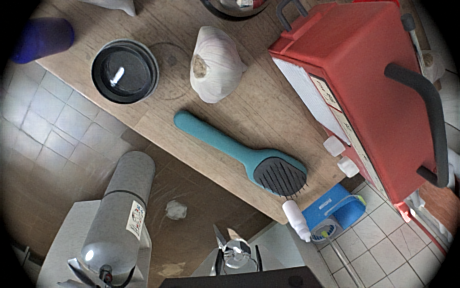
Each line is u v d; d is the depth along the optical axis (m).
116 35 0.198
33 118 0.956
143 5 0.189
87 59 0.203
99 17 0.186
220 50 0.174
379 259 1.250
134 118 0.245
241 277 0.089
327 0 0.214
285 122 0.284
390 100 0.154
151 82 0.193
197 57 0.185
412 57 0.138
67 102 0.956
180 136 0.267
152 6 0.191
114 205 0.803
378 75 0.141
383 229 1.337
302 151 0.315
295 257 1.316
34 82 0.875
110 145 1.113
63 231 1.010
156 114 0.247
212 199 1.442
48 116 0.969
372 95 0.149
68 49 0.194
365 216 1.479
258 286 0.080
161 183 1.300
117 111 0.237
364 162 0.215
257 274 0.090
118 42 0.179
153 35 0.205
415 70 0.144
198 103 0.250
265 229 1.686
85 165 1.145
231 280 0.087
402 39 0.130
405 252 1.157
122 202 0.828
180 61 0.223
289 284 0.078
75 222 1.068
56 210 1.266
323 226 1.449
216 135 0.258
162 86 0.232
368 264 1.281
